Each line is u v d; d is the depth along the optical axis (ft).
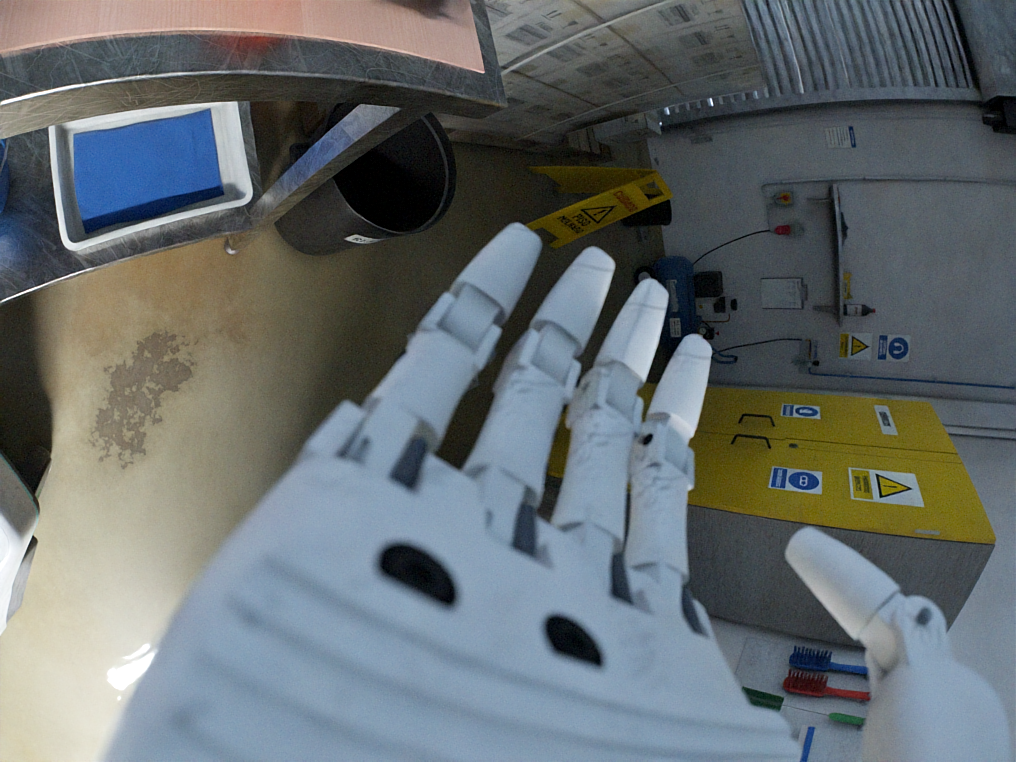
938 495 2.285
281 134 2.902
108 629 1.910
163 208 1.725
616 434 0.281
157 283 2.319
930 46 3.533
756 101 6.488
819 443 3.644
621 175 4.887
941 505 2.176
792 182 6.988
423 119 2.690
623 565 0.211
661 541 0.249
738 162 7.620
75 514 1.843
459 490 0.172
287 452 3.281
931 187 4.959
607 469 0.256
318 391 3.499
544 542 0.182
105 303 2.017
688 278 8.322
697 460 4.000
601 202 5.042
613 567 0.210
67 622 1.643
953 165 4.409
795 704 2.441
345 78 0.706
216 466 2.778
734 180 7.855
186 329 2.542
